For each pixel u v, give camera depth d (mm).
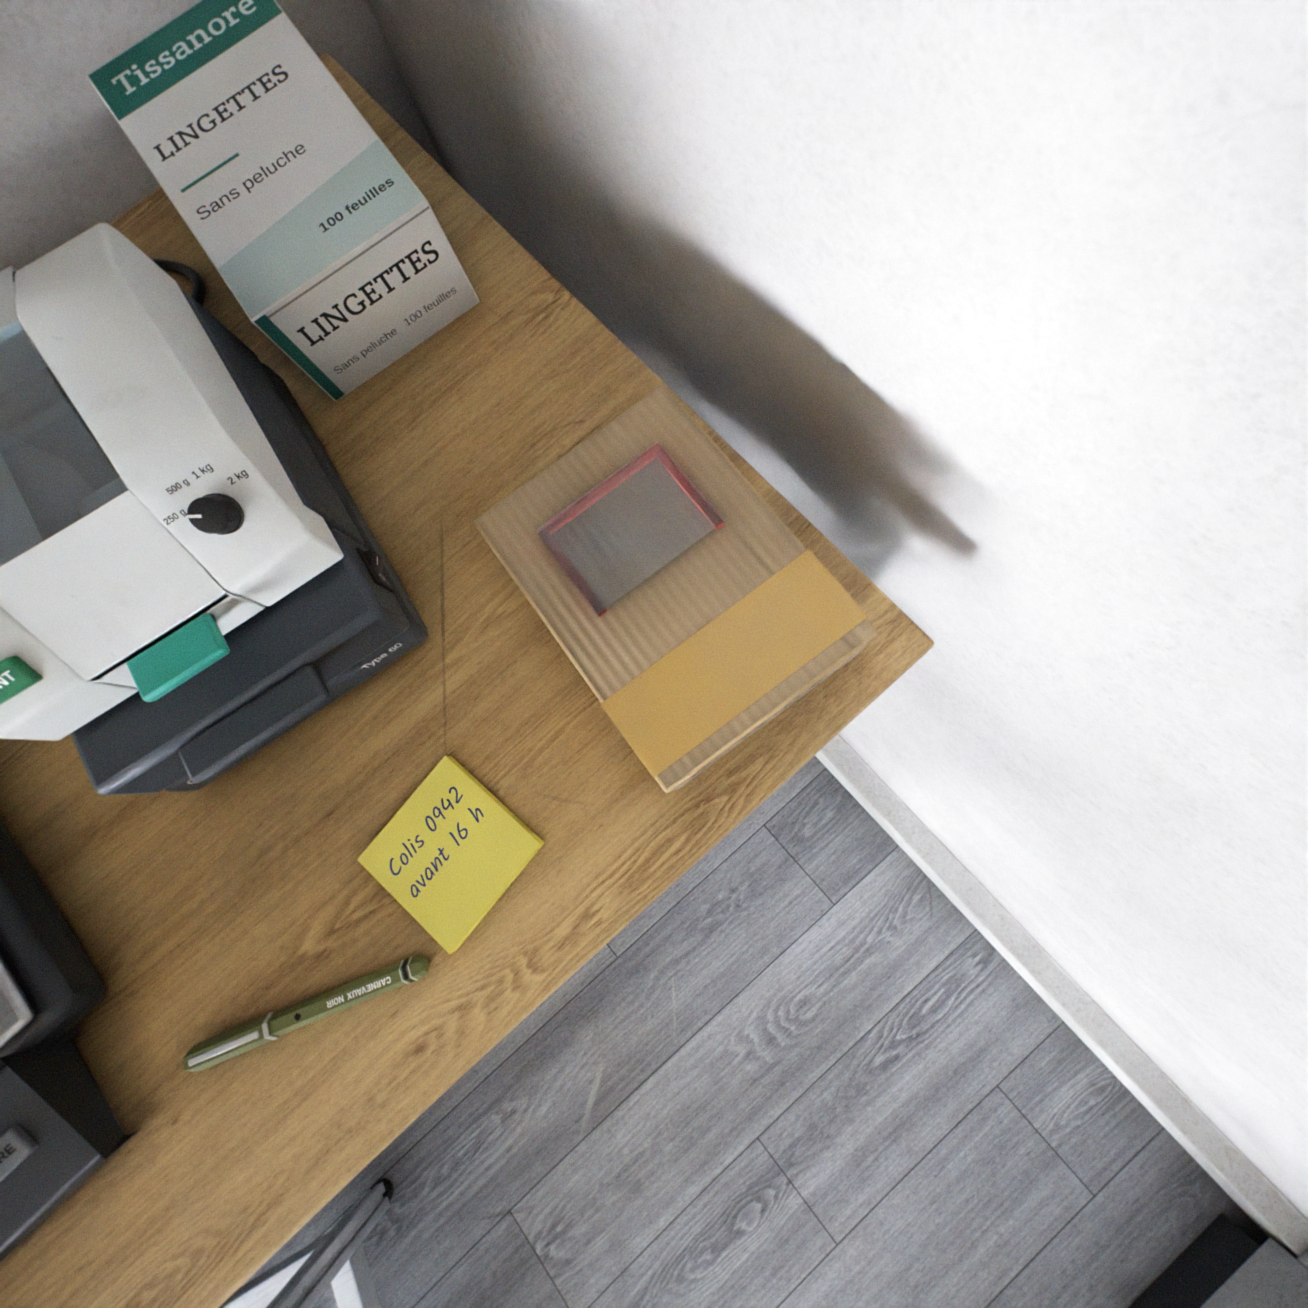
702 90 286
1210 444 216
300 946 352
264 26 385
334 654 324
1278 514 215
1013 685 451
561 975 334
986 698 504
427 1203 1138
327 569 322
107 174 494
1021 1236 1036
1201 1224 1017
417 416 411
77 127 468
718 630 310
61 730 308
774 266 331
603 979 1177
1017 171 203
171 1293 326
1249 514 223
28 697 286
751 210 315
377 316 387
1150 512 253
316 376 396
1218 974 534
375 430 412
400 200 351
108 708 313
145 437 272
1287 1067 566
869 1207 1064
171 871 369
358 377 414
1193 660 293
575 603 321
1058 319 226
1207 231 176
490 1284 1104
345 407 418
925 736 709
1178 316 196
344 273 355
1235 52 151
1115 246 196
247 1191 331
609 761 353
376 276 367
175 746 314
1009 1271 1030
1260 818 339
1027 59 182
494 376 410
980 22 185
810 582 309
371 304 379
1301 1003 458
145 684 289
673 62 289
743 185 307
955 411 300
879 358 316
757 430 491
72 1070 336
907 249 256
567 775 354
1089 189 191
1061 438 262
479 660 373
